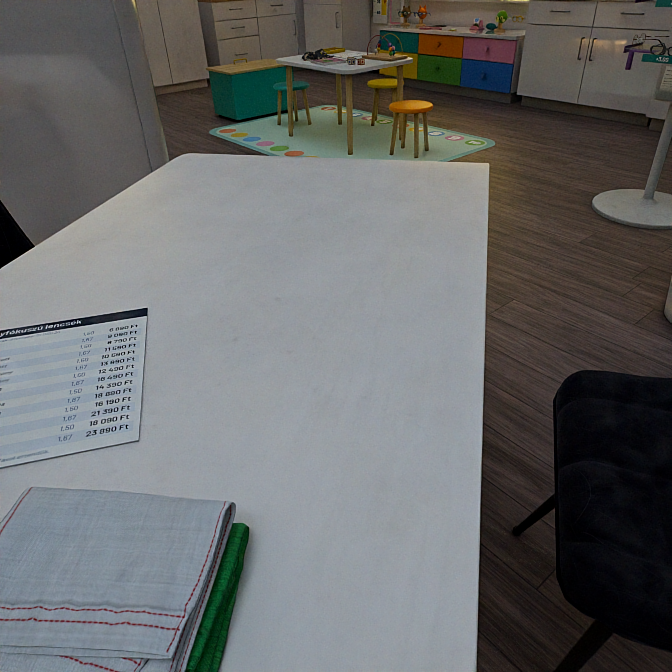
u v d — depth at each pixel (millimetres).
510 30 4666
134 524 317
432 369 486
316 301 591
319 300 593
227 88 4364
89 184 1692
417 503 367
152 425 440
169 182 942
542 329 1843
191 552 302
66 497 330
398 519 357
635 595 596
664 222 2470
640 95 3810
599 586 610
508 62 4473
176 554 301
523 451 1393
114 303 604
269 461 403
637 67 3757
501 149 3572
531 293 2041
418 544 341
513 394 1575
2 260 950
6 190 1555
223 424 437
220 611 300
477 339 521
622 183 2968
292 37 6259
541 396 1564
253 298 602
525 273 2171
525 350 1748
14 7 1396
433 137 3869
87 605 279
